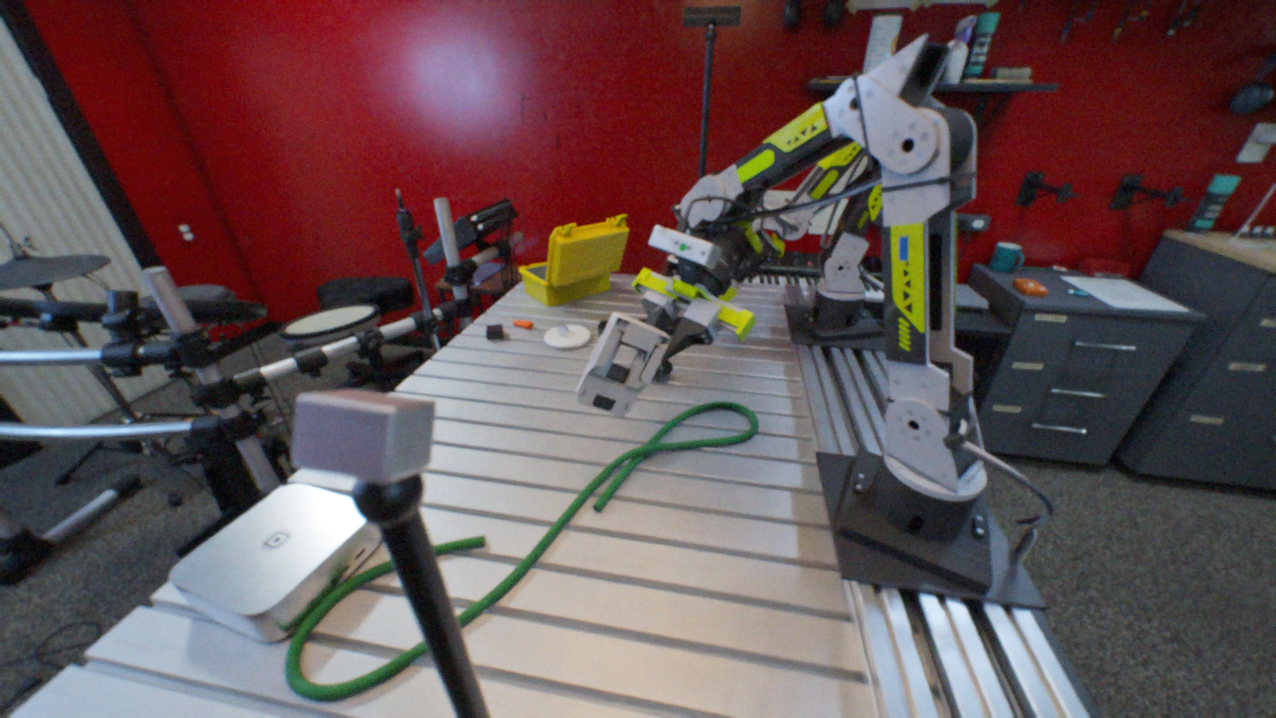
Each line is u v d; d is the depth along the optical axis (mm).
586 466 651
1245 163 1534
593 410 767
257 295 2597
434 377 861
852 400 730
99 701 396
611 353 576
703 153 1116
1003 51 1509
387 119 1987
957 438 423
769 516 578
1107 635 1223
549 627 454
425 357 2473
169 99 2114
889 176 408
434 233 2211
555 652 434
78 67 1817
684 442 681
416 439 176
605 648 438
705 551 533
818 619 464
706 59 1023
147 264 2079
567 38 1717
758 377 871
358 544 501
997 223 1753
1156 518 1567
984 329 1468
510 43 1760
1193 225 1578
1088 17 1389
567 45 1728
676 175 1881
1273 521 1561
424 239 1265
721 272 592
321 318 1458
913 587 447
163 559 1394
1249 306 1375
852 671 423
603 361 567
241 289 2508
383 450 163
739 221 616
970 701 367
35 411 1791
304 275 2475
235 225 2400
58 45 1759
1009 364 1594
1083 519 1560
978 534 478
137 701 396
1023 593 442
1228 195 1509
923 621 434
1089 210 1679
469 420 743
